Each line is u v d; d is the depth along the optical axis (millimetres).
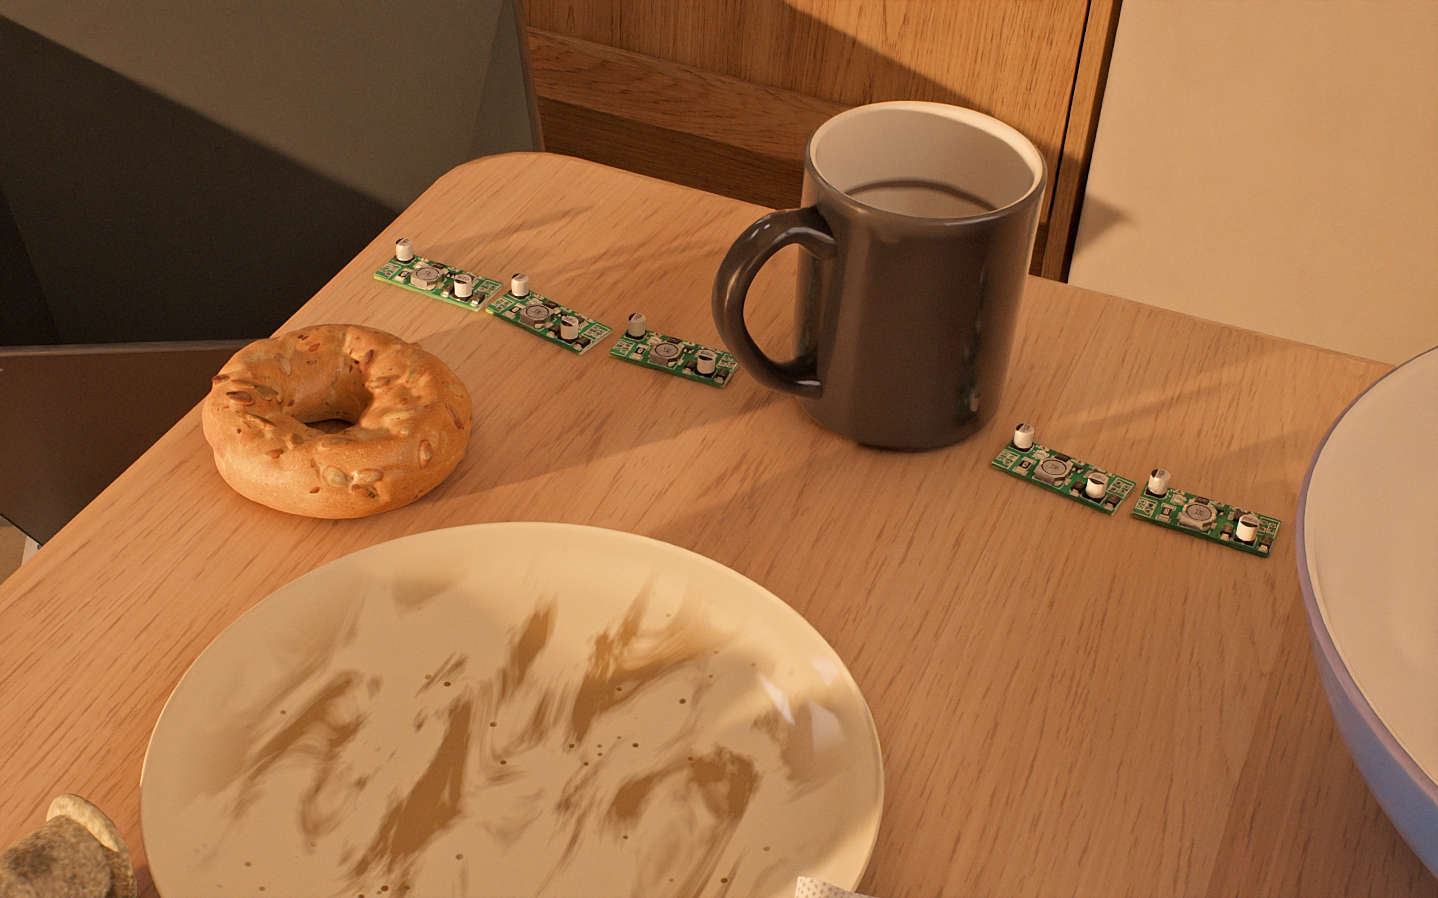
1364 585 590
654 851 566
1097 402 748
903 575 669
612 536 647
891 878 570
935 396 702
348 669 611
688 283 797
